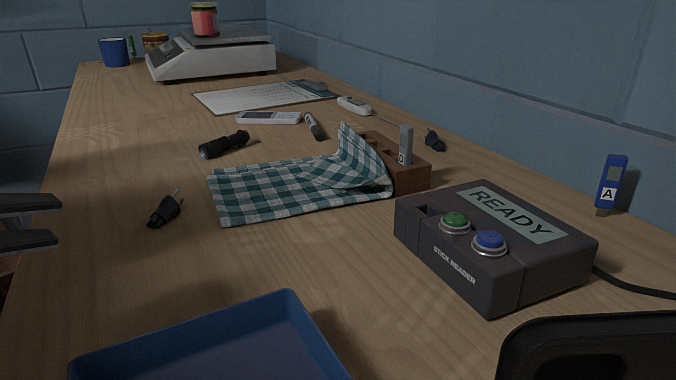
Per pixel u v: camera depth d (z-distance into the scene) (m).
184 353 0.360
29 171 1.702
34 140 1.668
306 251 0.504
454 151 0.772
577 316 0.167
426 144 0.797
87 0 1.564
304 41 1.490
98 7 1.584
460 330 0.391
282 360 0.360
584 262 0.424
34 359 0.370
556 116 0.647
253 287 0.448
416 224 0.471
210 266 0.481
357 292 0.439
